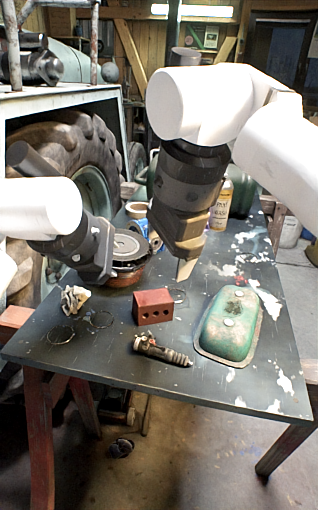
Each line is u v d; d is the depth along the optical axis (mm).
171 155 350
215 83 297
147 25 4616
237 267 845
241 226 1085
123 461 1144
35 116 936
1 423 1238
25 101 674
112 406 1272
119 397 1248
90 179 1352
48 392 635
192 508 1025
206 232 1028
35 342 576
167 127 309
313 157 234
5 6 604
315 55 4385
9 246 765
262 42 4864
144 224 836
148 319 623
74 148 984
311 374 572
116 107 1402
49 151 869
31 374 637
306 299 2084
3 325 648
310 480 1122
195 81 286
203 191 371
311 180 232
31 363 546
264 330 637
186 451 1189
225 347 551
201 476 1111
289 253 2635
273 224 1421
